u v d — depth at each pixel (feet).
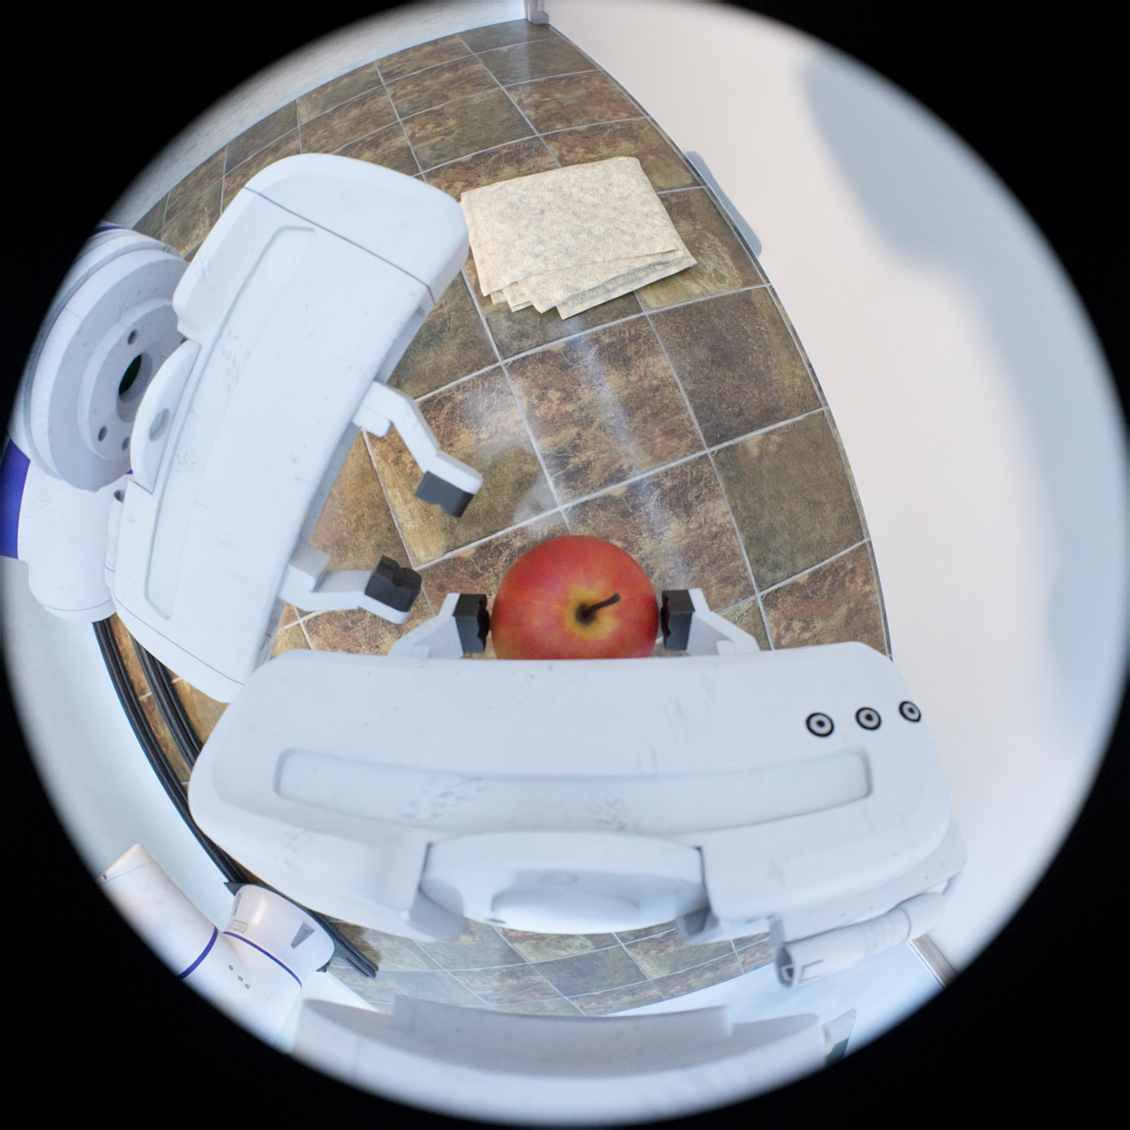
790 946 0.174
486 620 0.542
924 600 1.187
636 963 1.617
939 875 0.176
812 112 0.599
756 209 1.140
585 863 0.183
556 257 1.221
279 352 0.316
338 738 0.300
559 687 0.352
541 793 0.273
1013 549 0.719
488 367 1.357
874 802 0.219
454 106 1.219
